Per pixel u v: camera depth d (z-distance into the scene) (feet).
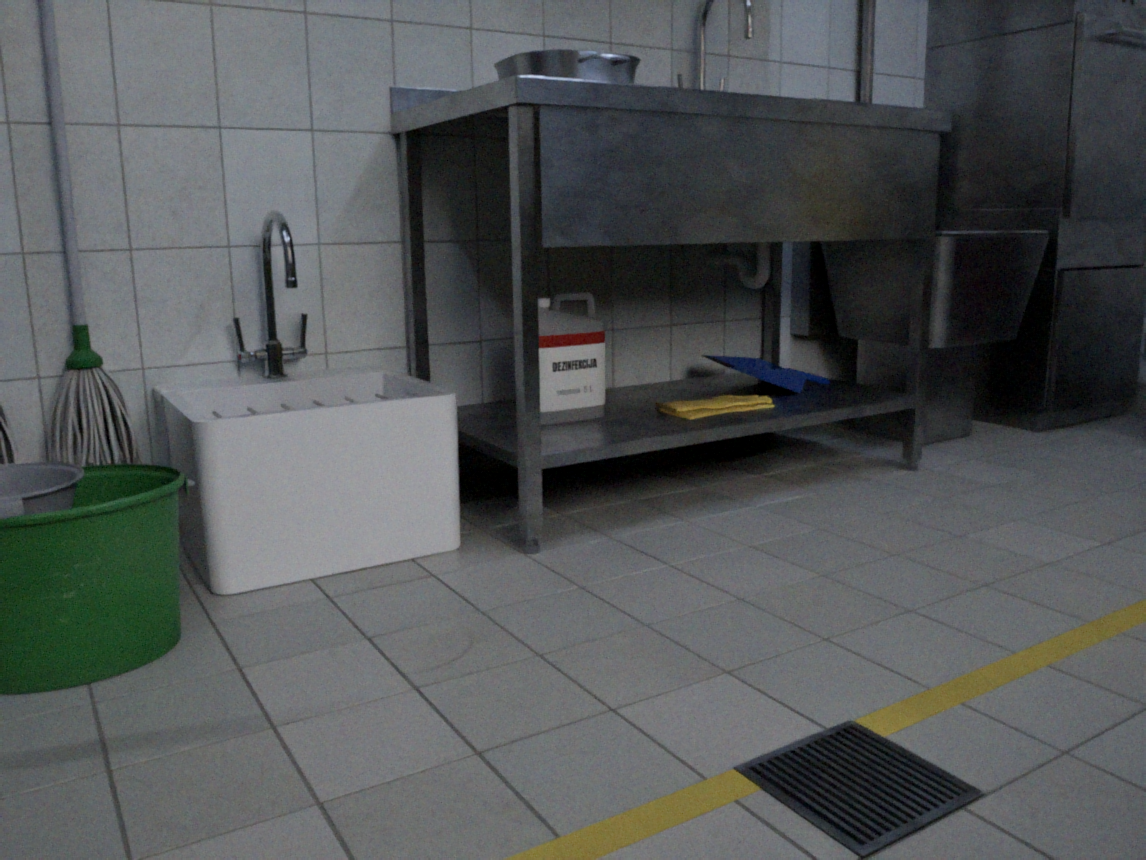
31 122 5.904
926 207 7.478
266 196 6.746
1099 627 4.857
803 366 9.847
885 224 7.262
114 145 6.174
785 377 8.043
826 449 8.884
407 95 7.119
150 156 6.301
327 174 6.947
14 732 3.965
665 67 8.329
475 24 7.342
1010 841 3.176
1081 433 9.398
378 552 5.925
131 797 3.502
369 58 6.958
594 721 4.036
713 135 6.256
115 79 6.110
